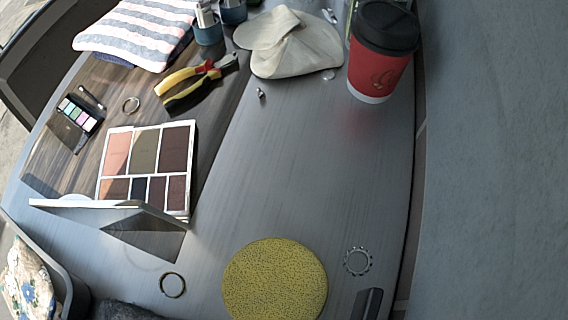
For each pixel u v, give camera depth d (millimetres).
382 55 310
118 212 210
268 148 366
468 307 145
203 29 428
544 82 109
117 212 210
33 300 237
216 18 448
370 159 355
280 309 255
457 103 257
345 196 334
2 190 1252
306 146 366
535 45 117
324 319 268
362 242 307
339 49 445
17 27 2287
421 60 403
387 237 308
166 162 347
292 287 265
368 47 309
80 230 314
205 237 314
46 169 357
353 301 276
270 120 386
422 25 417
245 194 338
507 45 154
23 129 1476
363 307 231
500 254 134
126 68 445
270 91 409
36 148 376
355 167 351
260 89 404
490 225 157
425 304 206
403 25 305
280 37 444
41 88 1120
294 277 270
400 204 326
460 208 207
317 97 402
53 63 1139
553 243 80
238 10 461
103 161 349
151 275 292
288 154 361
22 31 889
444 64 306
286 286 266
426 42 387
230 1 454
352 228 315
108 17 415
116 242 309
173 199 324
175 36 424
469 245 176
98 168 356
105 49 403
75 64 467
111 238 311
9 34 2253
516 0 134
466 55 247
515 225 118
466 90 240
